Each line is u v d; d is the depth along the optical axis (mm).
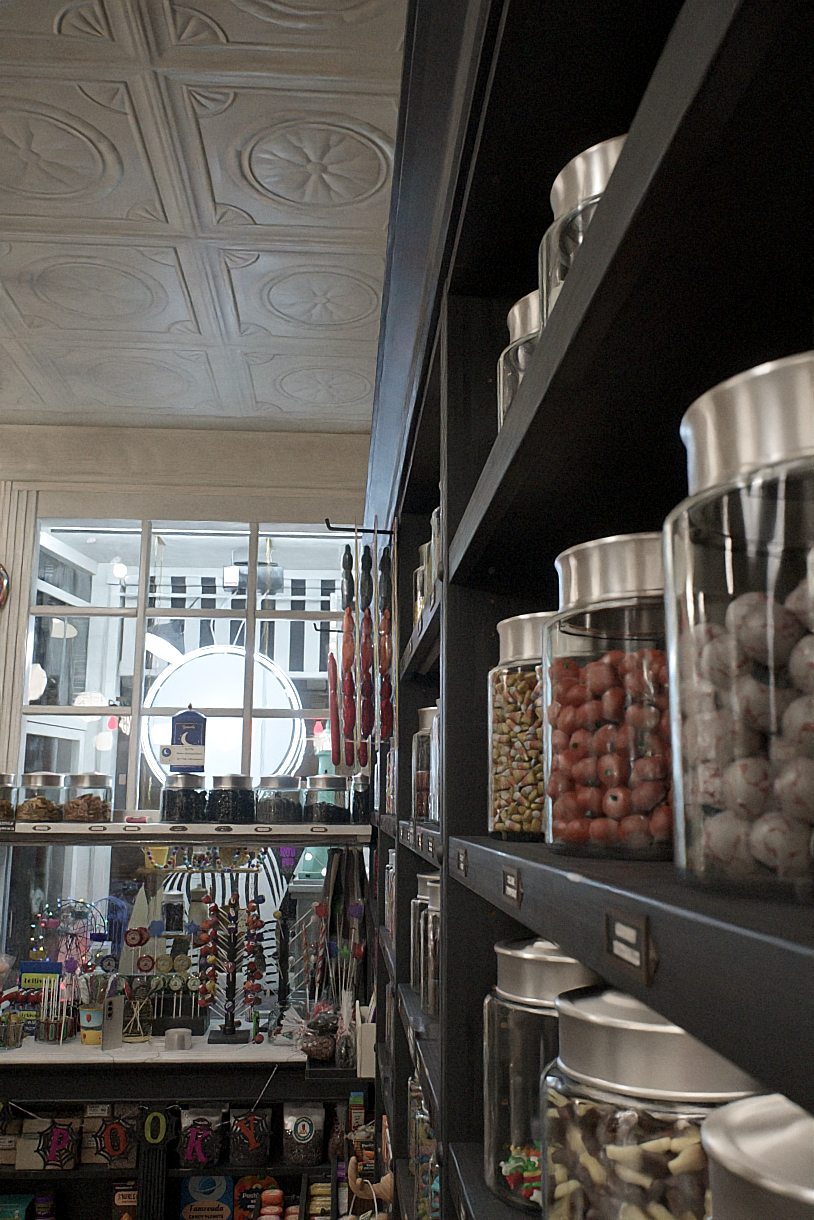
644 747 643
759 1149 394
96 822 3756
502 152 938
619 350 593
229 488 4006
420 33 889
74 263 2699
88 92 2046
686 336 574
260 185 2350
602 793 653
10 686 3813
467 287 1183
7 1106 3557
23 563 3907
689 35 357
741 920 312
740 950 296
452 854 1050
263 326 3049
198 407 3676
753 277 510
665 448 755
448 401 1176
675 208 419
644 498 879
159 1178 3343
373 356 3246
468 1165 971
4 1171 3339
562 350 558
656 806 636
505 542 1030
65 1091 3370
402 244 1220
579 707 675
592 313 509
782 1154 386
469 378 1182
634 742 640
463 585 1139
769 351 592
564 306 555
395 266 1276
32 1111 3558
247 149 2220
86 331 3090
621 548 671
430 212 1126
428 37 889
